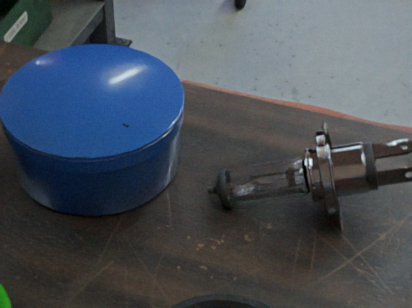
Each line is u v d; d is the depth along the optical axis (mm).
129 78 402
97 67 408
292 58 2132
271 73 2085
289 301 353
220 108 446
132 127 375
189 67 2099
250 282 360
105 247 374
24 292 355
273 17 2269
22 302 351
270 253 372
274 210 392
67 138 369
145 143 367
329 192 364
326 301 353
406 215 390
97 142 367
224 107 447
